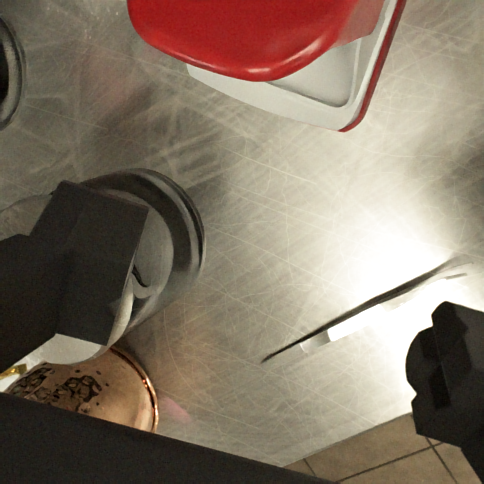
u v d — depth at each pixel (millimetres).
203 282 391
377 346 352
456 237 318
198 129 365
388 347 349
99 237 88
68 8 383
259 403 396
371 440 1390
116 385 399
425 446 1338
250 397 398
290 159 346
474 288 321
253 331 385
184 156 374
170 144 376
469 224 314
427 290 318
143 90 375
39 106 411
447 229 319
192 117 365
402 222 328
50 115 409
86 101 394
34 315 86
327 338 355
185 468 55
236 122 354
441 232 321
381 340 350
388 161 323
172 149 376
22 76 411
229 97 352
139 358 430
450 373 97
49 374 388
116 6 368
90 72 388
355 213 338
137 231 95
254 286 376
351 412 370
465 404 97
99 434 55
